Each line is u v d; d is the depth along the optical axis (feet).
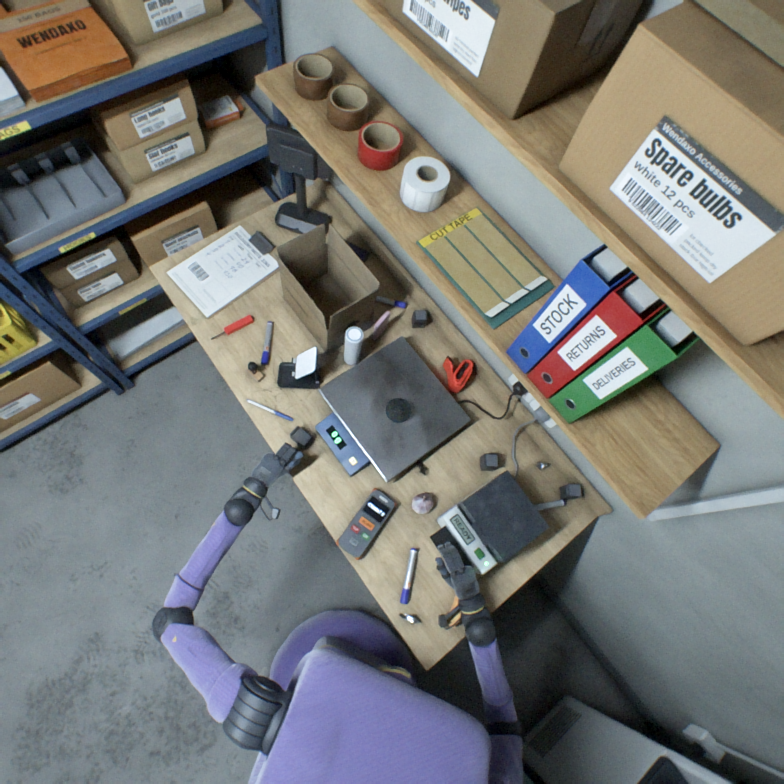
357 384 4.418
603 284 2.022
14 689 5.883
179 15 3.946
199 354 7.666
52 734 5.756
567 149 1.824
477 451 4.474
